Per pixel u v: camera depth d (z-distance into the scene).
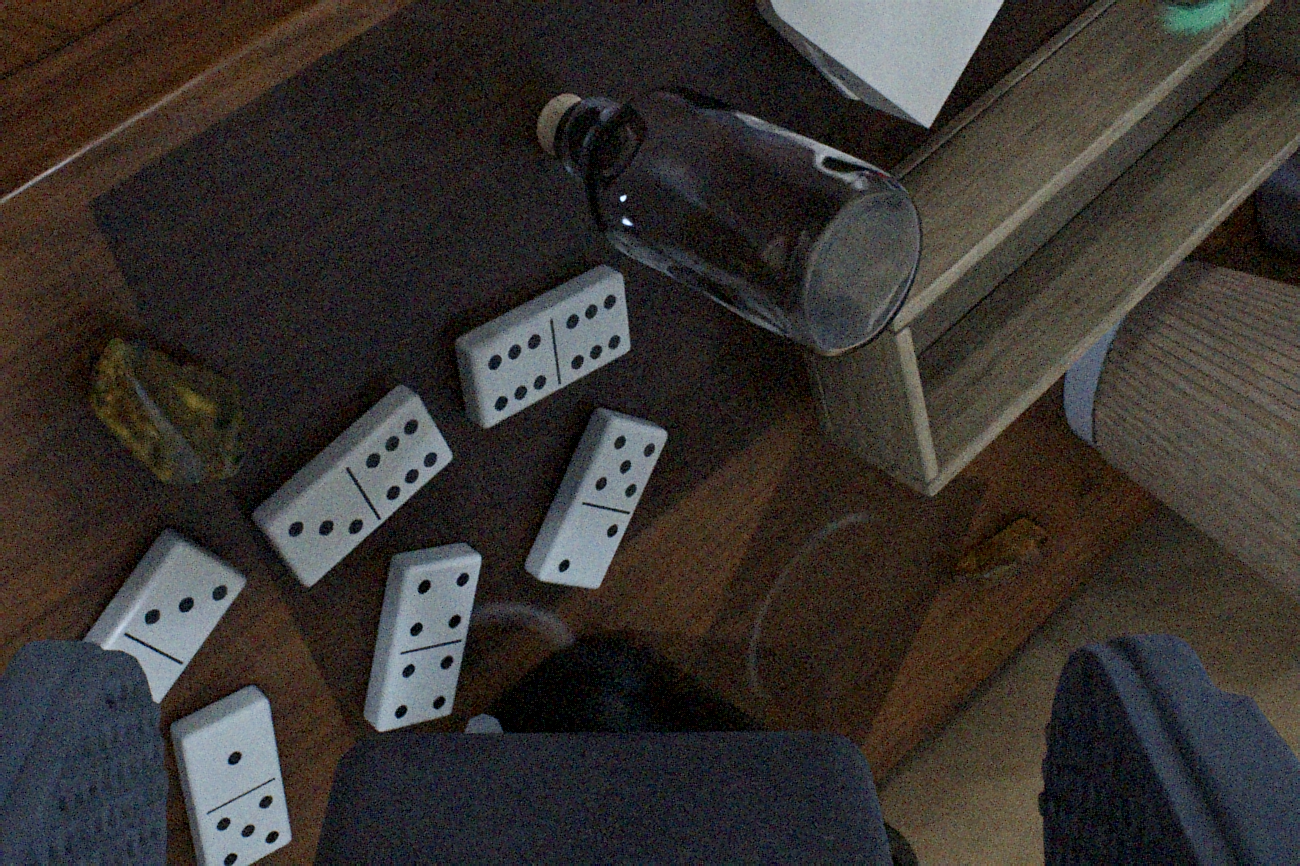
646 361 0.484
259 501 0.416
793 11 0.457
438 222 0.422
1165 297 0.603
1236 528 0.571
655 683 0.485
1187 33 0.521
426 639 0.454
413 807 0.098
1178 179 0.582
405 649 0.451
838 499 0.563
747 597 0.550
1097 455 0.660
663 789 0.099
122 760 0.170
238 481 0.410
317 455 0.421
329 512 0.419
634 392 0.485
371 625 0.453
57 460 0.377
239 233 0.388
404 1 0.394
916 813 0.655
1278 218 0.663
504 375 0.440
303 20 0.383
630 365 0.481
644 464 0.484
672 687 0.485
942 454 0.519
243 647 0.428
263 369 0.404
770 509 0.542
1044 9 0.544
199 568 0.400
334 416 0.422
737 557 0.540
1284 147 0.581
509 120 0.425
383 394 0.429
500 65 0.418
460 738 0.105
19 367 0.364
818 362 0.519
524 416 0.462
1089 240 0.571
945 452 0.519
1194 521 0.597
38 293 0.361
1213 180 0.577
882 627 0.606
